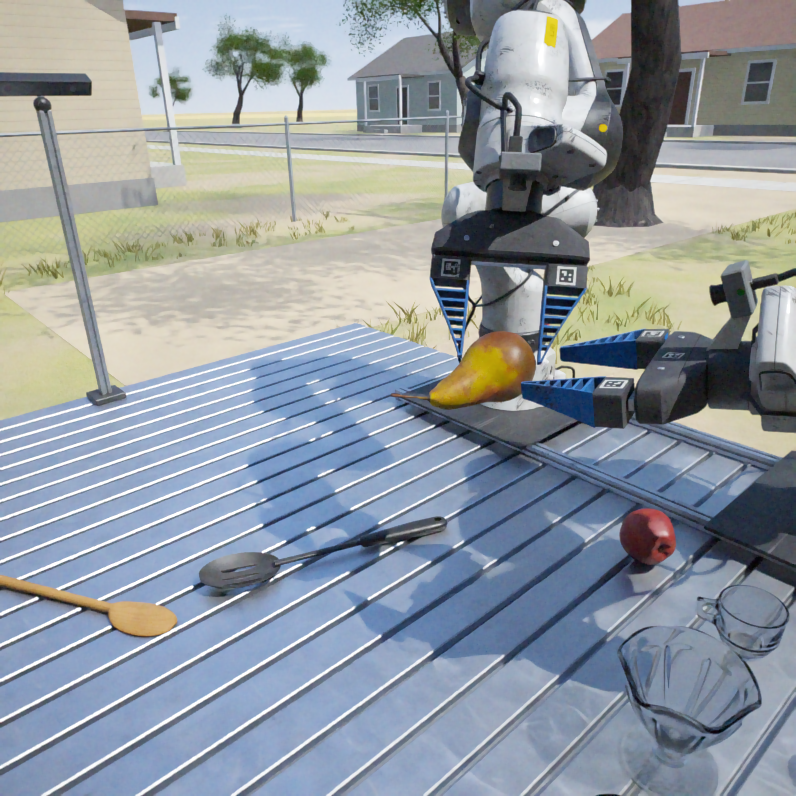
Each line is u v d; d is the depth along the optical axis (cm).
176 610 76.1
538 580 80.7
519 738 59.7
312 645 70.6
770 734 60.8
